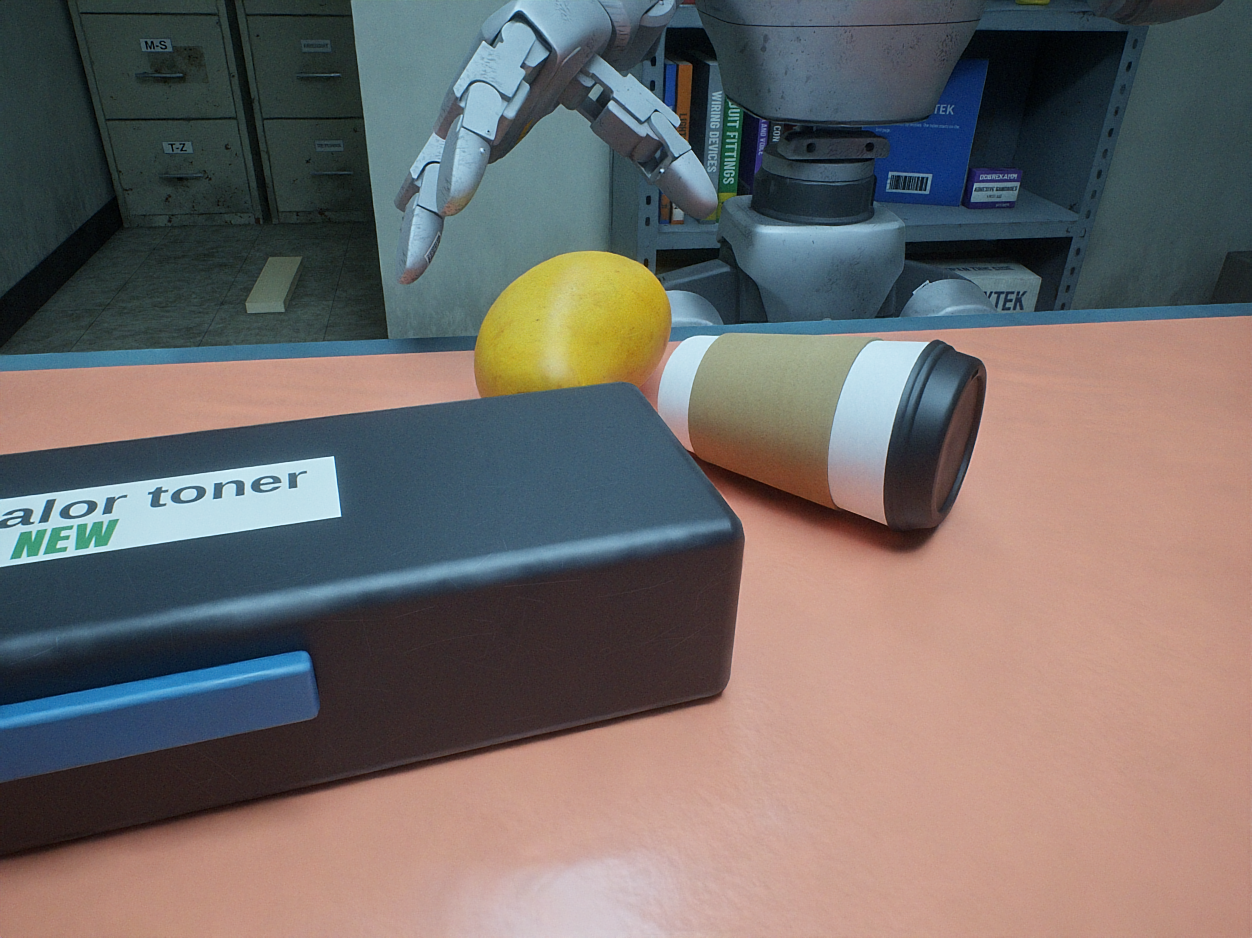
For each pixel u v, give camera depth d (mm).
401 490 235
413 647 212
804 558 314
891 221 710
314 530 219
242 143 3155
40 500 226
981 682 264
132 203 3190
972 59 1762
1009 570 311
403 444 255
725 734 245
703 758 238
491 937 195
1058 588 303
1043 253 1995
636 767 235
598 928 197
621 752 239
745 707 254
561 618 221
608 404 279
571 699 235
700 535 224
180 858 209
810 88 631
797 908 202
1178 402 425
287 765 217
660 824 220
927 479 292
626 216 1795
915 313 751
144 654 191
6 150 2440
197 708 193
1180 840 220
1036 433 396
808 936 197
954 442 314
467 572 209
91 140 3026
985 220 1815
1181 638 283
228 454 249
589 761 236
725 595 234
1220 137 2144
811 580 303
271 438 257
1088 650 277
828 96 635
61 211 2756
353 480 239
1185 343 487
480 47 396
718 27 649
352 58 3084
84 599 195
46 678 187
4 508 223
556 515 227
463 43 1773
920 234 1788
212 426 384
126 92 3020
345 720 216
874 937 197
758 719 250
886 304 738
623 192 1809
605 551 218
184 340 2397
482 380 357
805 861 212
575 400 281
